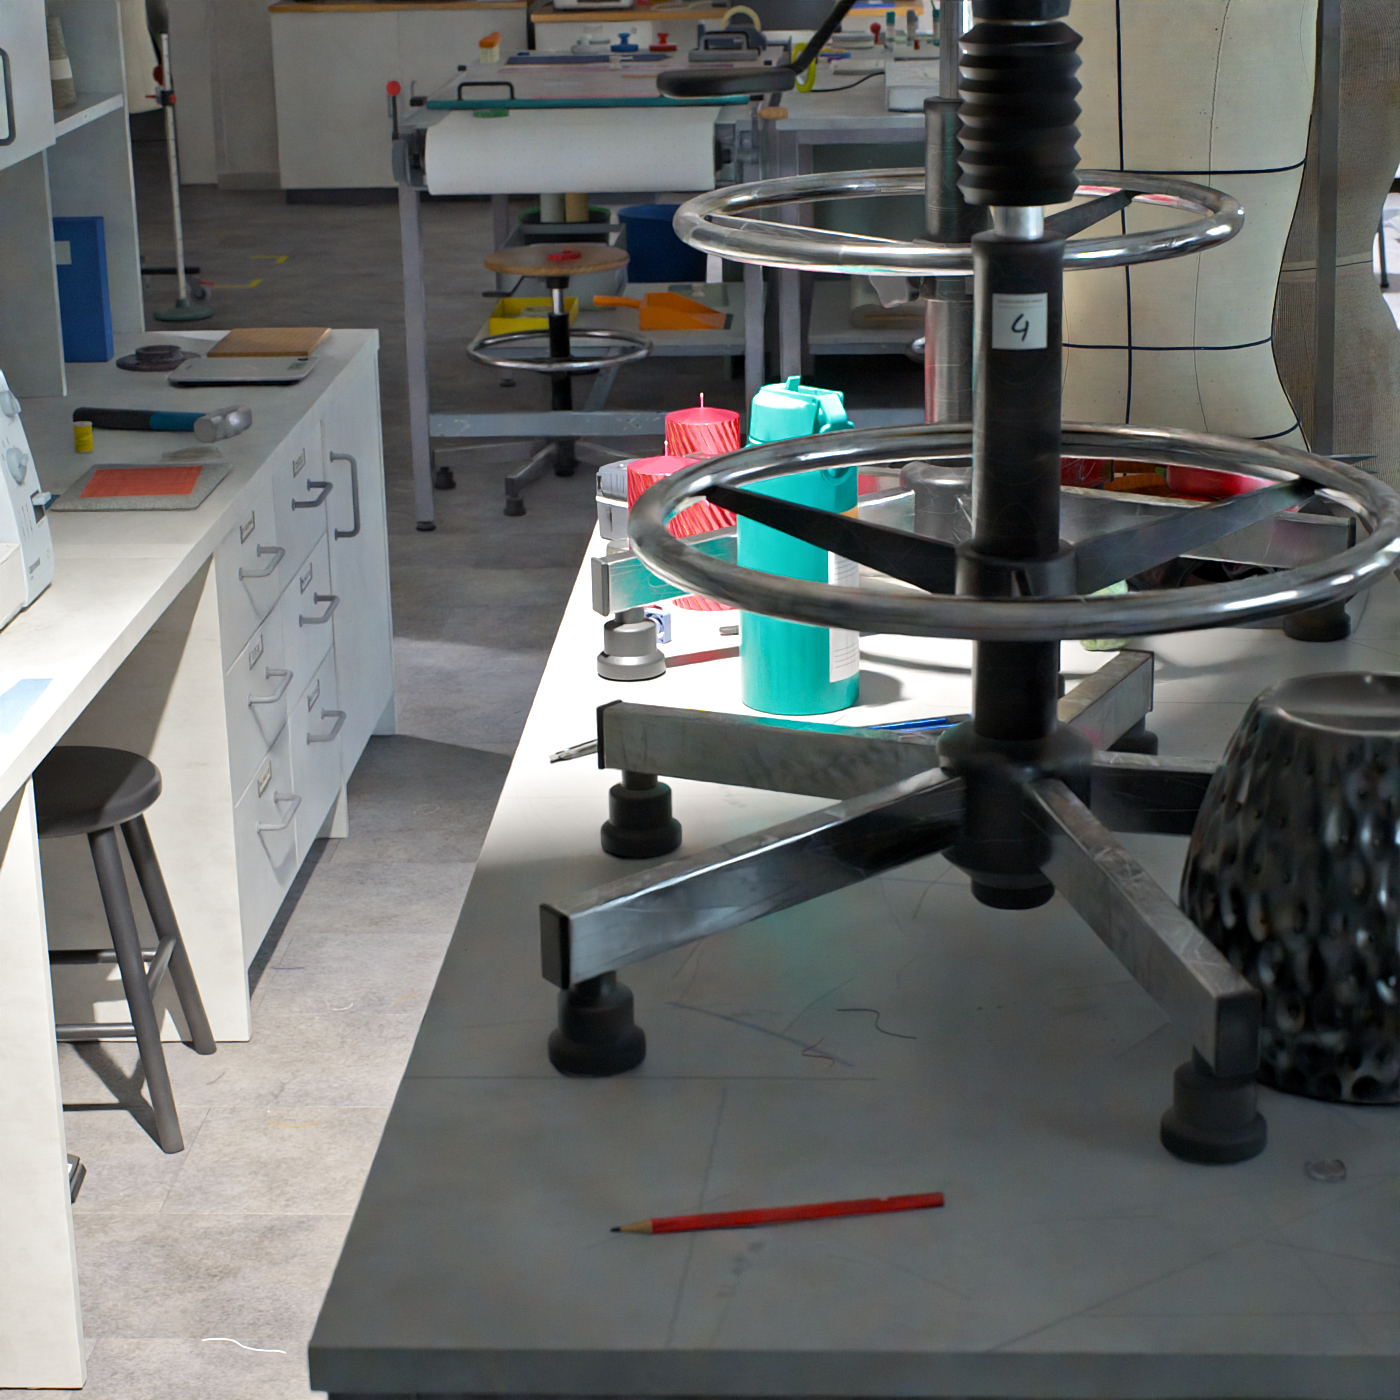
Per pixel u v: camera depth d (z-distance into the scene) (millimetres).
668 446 2784
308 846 4642
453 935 1852
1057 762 1745
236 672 4126
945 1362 1362
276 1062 4125
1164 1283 1415
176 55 12617
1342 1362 1352
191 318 9607
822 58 7760
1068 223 2478
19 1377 3300
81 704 3296
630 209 9027
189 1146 3880
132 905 4134
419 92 11888
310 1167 3815
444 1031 1713
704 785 2111
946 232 2372
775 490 2210
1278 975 1576
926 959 1799
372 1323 1395
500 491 7302
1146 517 2421
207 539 3923
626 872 1950
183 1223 3676
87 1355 3375
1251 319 2936
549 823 2043
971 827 1759
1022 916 1862
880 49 8087
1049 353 1695
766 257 2238
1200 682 2317
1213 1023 1508
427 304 9826
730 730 1906
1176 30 2811
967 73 1658
